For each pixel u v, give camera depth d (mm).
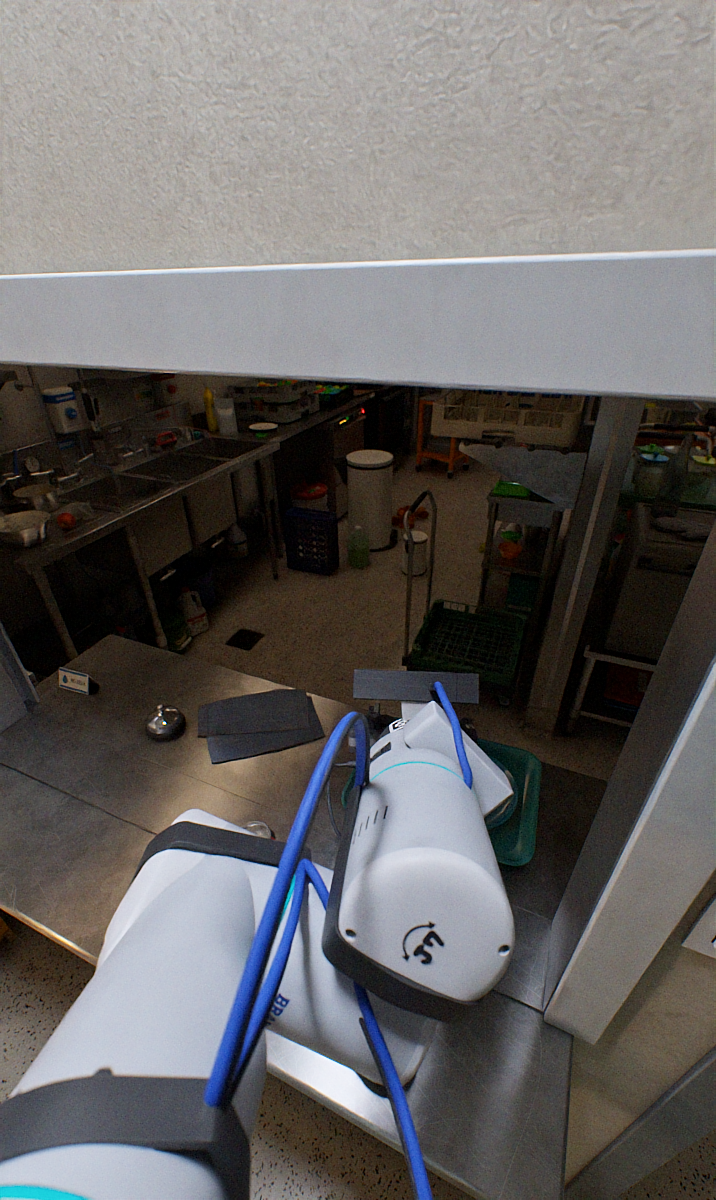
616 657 1972
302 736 1096
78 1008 230
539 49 230
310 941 311
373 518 3758
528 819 911
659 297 247
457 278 277
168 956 247
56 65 317
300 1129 1239
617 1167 825
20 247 395
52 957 1568
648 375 265
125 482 2693
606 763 2159
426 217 280
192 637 2988
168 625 2710
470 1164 563
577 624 1954
